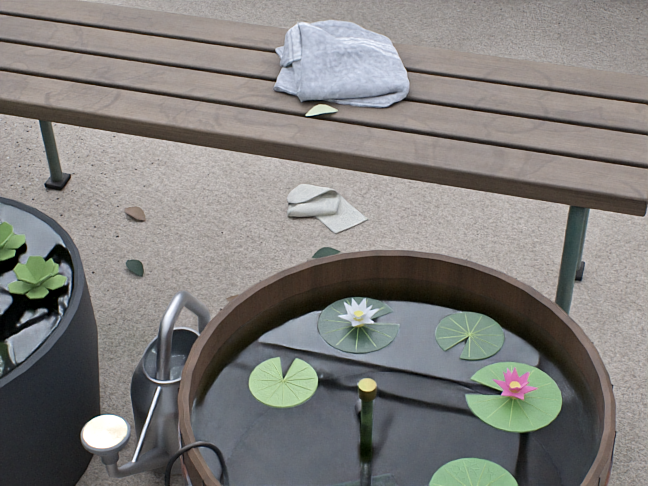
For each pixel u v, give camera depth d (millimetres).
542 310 1672
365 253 1751
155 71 2018
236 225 2395
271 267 2290
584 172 1771
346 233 2370
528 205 2435
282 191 2484
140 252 2331
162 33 2123
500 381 1582
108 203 2458
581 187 1742
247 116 1904
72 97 1955
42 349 1655
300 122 1888
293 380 1612
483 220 2398
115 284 2256
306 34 1980
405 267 1766
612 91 1949
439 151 1819
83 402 1797
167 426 1814
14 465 1694
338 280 1771
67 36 2116
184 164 2565
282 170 2543
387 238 2356
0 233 1839
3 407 1623
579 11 3087
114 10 2191
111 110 1922
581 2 3125
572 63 2880
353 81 1925
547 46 2946
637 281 2245
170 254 2325
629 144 1828
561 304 1898
